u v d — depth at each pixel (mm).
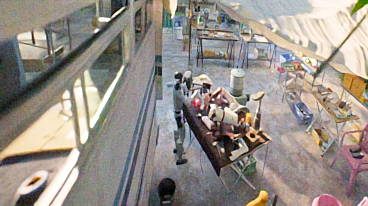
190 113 2767
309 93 5533
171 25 7463
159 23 2548
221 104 3082
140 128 1673
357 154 2957
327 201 2197
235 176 2970
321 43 2791
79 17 7862
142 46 1736
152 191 2519
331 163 3385
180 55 6438
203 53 6237
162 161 2968
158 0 2477
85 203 704
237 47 7837
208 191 2679
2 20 374
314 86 5930
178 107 2792
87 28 6990
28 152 835
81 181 668
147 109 2038
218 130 2486
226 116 2528
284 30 3248
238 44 8137
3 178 753
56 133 912
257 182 2923
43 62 4280
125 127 1207
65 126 953
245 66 6496
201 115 2713
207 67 6038
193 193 2612
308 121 4362
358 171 2773
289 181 2994
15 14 395
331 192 2876
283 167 3230
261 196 1618
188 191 2625
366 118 4725
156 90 2762
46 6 471
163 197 2258
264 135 2613
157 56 2647
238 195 2694
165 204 2314
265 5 4680
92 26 7223
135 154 1471
